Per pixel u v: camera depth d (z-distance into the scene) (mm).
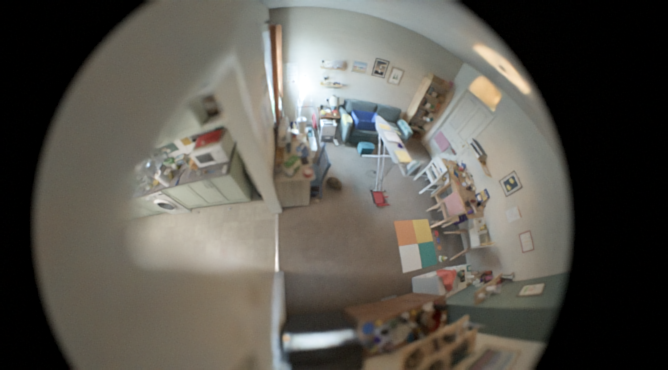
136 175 154
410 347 719
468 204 1555
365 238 2223
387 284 1983
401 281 1985
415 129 2910
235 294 570
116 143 103
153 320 167
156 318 176
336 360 826
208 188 1804
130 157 134
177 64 163
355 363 803
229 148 1583
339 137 2957
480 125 1212
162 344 164
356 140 2700
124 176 129
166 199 1819
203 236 2248
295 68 1797
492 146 1090
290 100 2475
